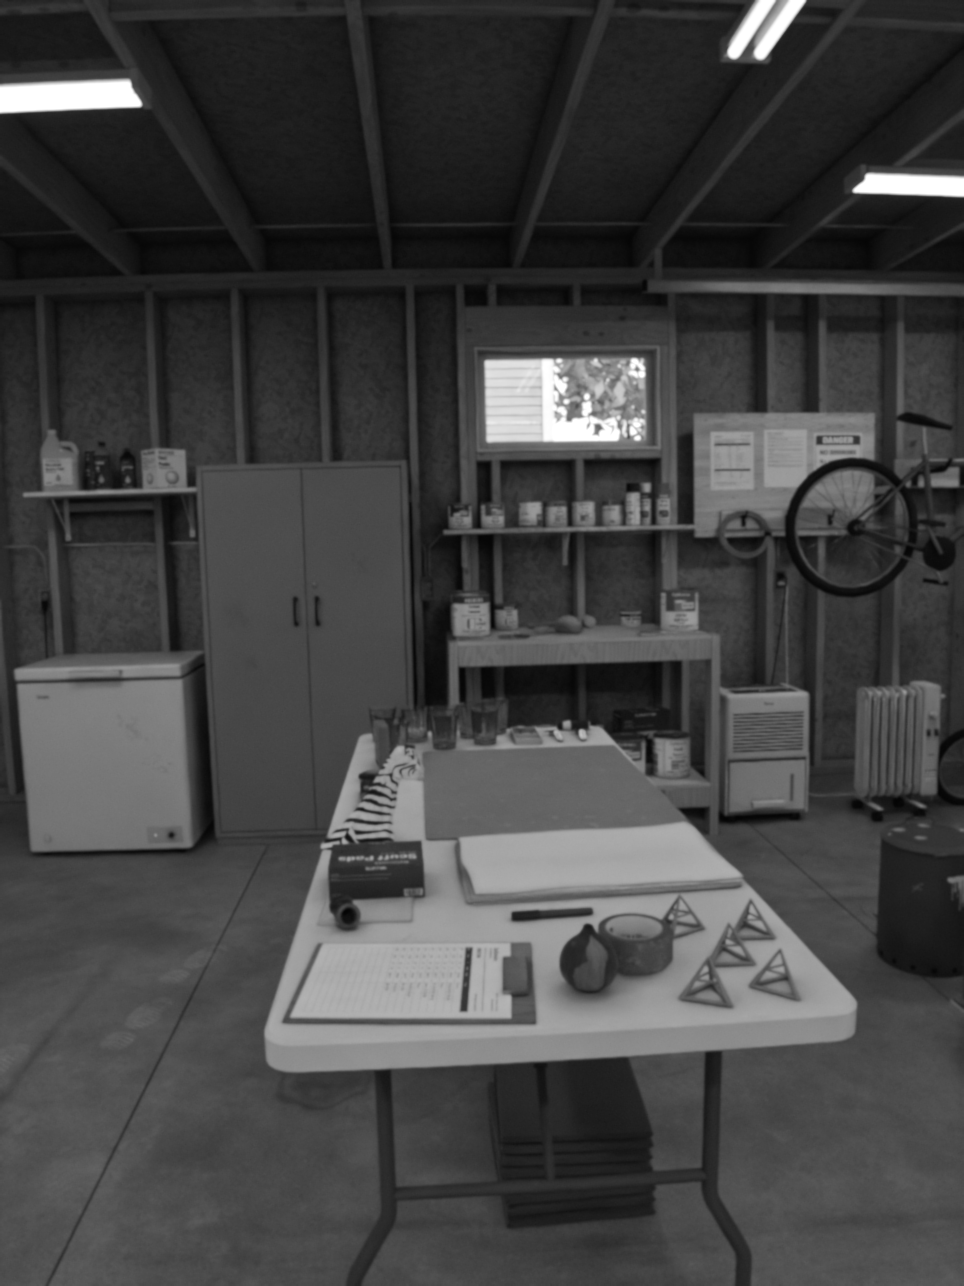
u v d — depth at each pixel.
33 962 2.932
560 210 4.072
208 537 3.932
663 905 1.484
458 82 2.870
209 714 4.012
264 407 4.471
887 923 2.779
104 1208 1.804
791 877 3.540
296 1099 2.185
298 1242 1.714
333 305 4.436
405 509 3.962
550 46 2.657
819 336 4.432
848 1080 2.192
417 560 4.449
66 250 4.343
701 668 4.718
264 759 4.045
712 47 2.666
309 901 1.536
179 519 4.507
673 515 4.488
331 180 3.657
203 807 4.190
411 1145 2.006
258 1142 2.021
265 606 3.975
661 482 4.472
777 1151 1.942
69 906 3.403
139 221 4.037
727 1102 2.128
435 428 4.523
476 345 4.355
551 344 4.372
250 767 4.045
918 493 4.680
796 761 4.189
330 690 4.027
